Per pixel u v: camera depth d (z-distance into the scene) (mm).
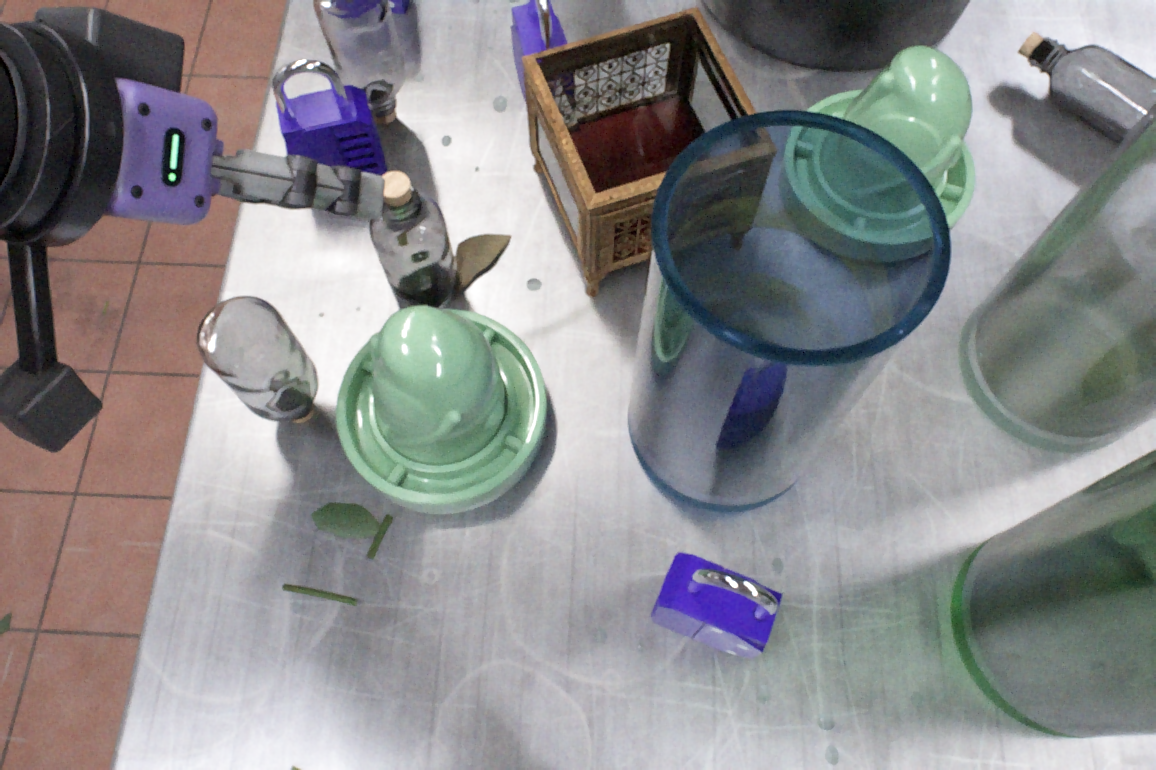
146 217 300
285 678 444
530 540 470
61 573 1325
